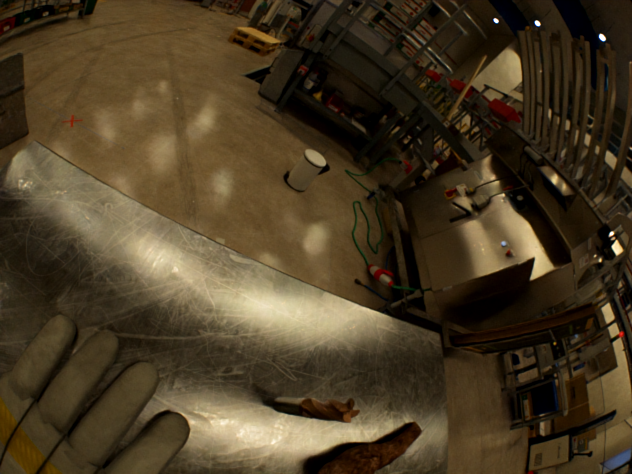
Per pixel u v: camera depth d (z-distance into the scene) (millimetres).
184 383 113
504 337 958
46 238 95
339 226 1695
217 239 1074
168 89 1490
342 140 2808
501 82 8741
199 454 89
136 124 1125
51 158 116
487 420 1419
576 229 702
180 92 1554
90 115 926
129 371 90
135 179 959
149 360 109
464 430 1201
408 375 216
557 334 827
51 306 81
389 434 161
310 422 139
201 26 3191
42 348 59
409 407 191
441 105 7310
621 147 328
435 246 1231
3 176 73
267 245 1231
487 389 1691
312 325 192
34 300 74
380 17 1747
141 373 93
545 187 952
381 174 2894
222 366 133
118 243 133
